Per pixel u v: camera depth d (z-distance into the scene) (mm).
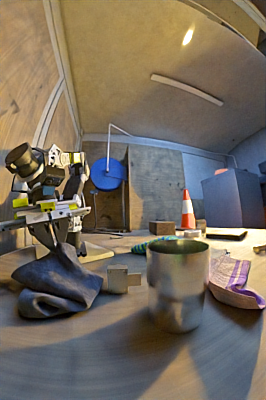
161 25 402
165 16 334
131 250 433
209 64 634
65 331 87
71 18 323
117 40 531
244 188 955
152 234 907
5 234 327
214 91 908
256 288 117
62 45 455
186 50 563
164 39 505
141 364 56
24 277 137
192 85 902
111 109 1269
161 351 67
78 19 341
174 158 1774
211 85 848
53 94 588
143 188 1620
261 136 1249
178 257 101
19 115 347
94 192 1241
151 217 1582
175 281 98
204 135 1656
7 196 349
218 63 596
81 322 106
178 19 339
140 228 1302
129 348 74
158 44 552
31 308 91
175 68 751
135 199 1349
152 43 549
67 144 1039
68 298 127
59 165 299
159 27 418
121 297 168
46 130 614
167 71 794
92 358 60
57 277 150
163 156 1737
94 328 99
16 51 194
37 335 71
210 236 552
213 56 549
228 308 102
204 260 100
